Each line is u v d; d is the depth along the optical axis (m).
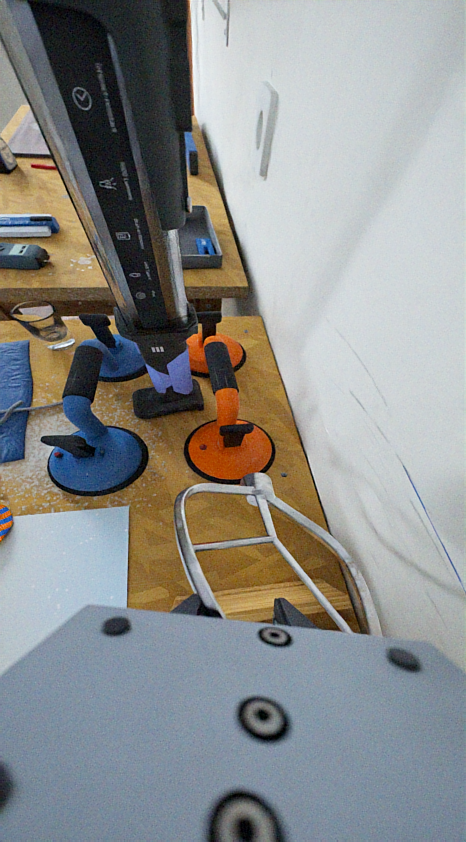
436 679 0.054
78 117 0.096
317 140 0.242
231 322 0.468
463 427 0.139
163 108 0.096
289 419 0.377
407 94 0.149
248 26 0.381
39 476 0.316
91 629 0.061
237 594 0.258
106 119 0.098
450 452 0.148
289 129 0.293
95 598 0.261
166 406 0.339
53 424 0.350
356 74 0.185
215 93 0.661
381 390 0.197
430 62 0.134
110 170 0.112
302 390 0.341
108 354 0.340
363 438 0.226
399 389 0.180
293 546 0.296
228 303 0.835
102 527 0.292
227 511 0.310
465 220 0.127
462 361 0.136
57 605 0.256
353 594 0.273
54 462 0.303
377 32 0.164
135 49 0.083
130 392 0.383
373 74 0.171
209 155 0.867
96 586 0.266
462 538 0.147
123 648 0.056
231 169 0.586
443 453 0.153
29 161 0.690
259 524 0.305
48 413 0.357
